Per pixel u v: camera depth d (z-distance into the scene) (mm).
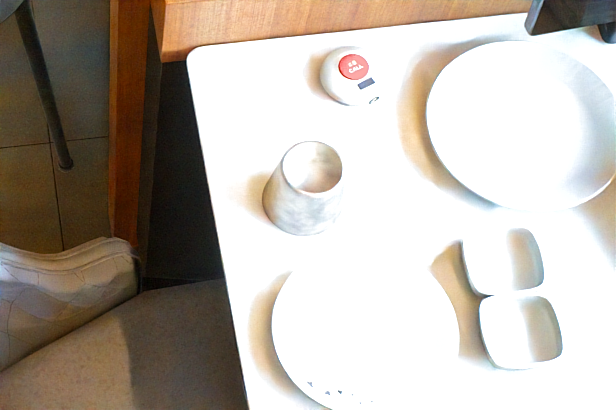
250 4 1251
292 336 1167
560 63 1284
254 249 1214
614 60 1303
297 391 1157
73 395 1426
